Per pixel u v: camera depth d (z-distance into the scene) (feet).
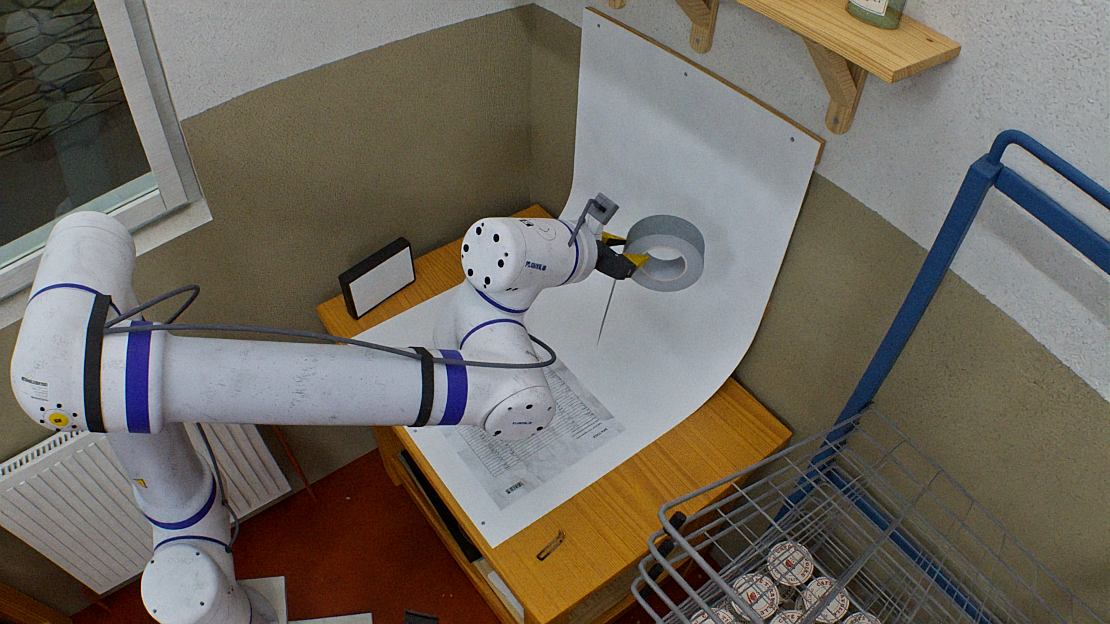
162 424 2.160
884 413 3.698
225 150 3.891
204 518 3.458
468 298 3.128
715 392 4.594
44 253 2.209
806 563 3.982
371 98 4.382
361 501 6.522
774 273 3.904
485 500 3.977
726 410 4.497
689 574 6.164
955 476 3.394
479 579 5.477
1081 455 2.619
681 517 1.805
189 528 3.392
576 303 5.076
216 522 3.600
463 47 4.586
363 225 5.047
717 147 3.822
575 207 5.312
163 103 3.656
